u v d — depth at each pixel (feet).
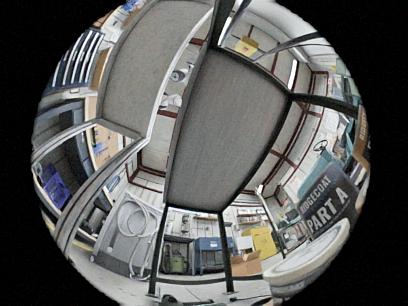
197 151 1.819
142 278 0.930
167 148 10.768
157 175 11.491
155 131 9.699
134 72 1.051
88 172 2.030
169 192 2.378
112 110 1.325
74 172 1.923
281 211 1.715
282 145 10.749
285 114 1.369
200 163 1.949
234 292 0.557
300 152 8.570
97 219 3.562
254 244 5.547
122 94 1.213
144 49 0.847
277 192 2.307
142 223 2.414
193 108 1.448
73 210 0.221
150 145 10.419
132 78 1.101
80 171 1.861
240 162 1.962
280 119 1.499
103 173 0.651
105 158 4.676
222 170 2.049
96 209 3.694
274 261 2.196
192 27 0.640
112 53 0.643
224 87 1.285
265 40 4.280
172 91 7.844
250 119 1.531
